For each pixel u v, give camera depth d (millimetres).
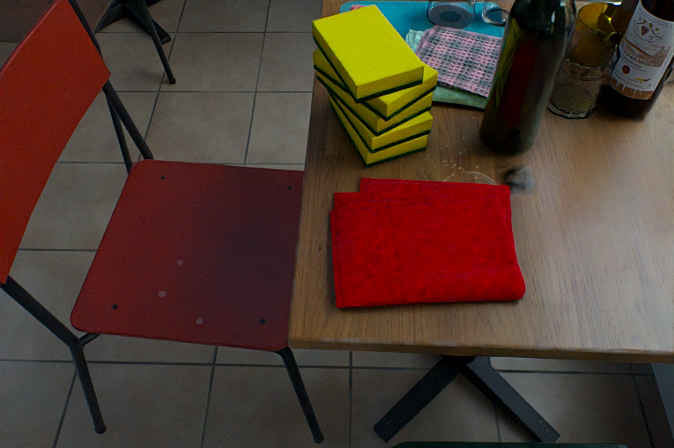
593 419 1362
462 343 658
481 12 1002
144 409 1403
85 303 1044
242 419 1383
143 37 2237
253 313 1023
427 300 677
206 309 1030
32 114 931
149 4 2340
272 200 1167
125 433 1372
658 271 705
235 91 2049
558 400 1390
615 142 827
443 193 765
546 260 718
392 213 745
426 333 666
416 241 719
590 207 763
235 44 2198
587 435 1341
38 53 939
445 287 674
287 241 1109
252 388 1426
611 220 750
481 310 681
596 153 816
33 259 1661
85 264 1647
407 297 675
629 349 649
